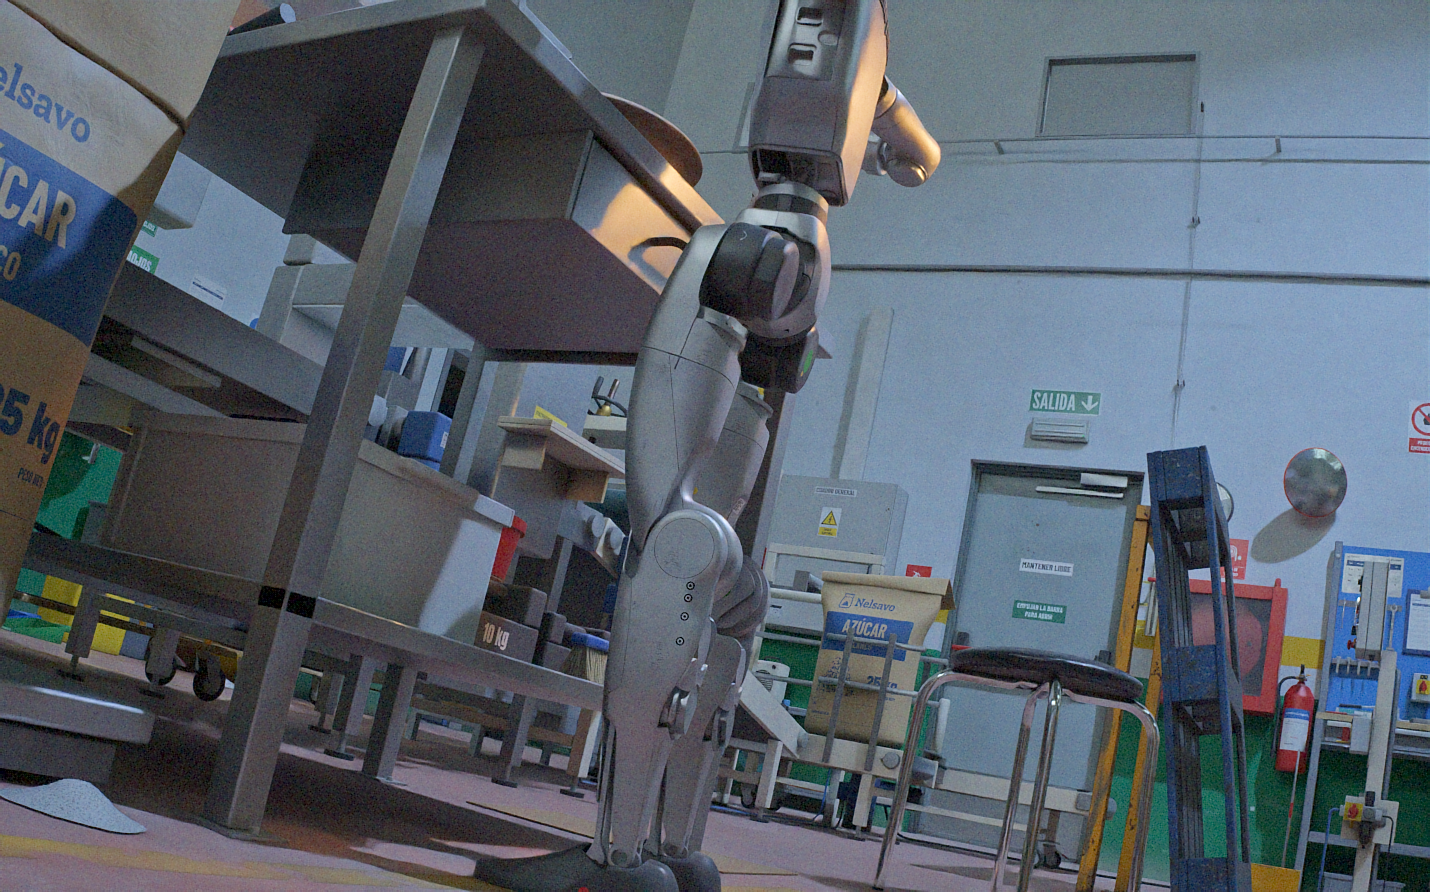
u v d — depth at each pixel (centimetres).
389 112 144.3
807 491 707.2
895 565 690.8
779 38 140.4
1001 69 766.1
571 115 136.4
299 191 160.0
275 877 86.3
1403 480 579.5
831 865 250.4
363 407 113.7
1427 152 623.1
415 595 130.5
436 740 469.2
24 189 103.6
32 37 105.3
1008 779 463.8
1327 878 511.0
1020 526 679.2
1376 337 607.6
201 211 542.5
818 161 142.3
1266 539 603.2
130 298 185.1
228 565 121.0
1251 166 669.2
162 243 525.0
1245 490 616.0
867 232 771.8
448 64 120.5
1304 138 659.3
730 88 862.6
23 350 104.6
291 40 132.1
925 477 701.1
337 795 160.0
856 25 138.9
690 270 125.8
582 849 116.6
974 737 652.3
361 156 156.2
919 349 729.0
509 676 135.8
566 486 272.4
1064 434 666.1
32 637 391.2
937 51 793.0
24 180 103.7
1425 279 600.5
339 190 156.0
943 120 773.4
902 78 798.5
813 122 138.4
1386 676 425.6
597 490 268.4
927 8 808.2
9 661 110.4
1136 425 654.3
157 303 189.8
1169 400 650.1
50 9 107.0
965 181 751.7
